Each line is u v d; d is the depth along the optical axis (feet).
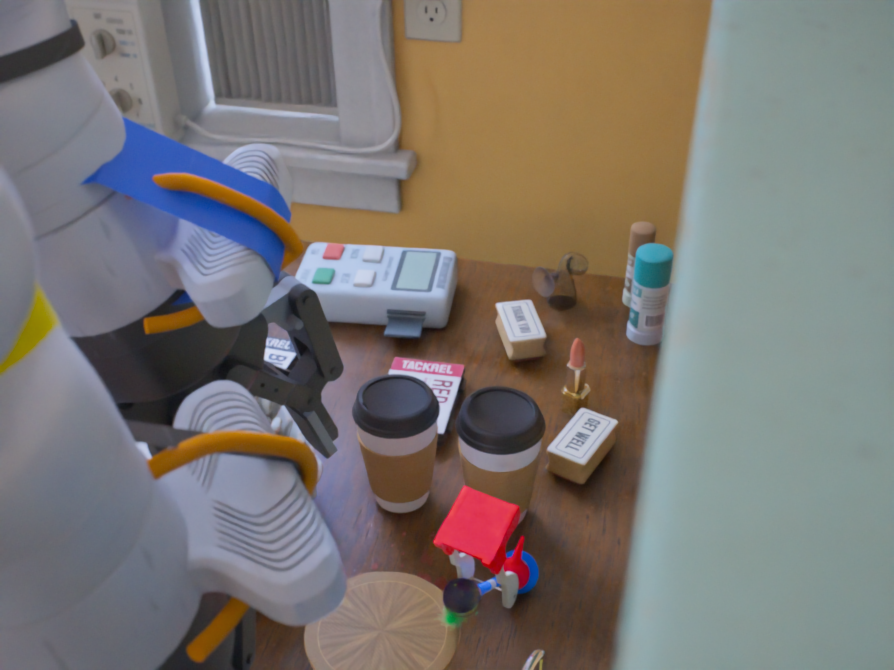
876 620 0.329
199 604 1.074
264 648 2.469
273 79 4.782
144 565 0.957
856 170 0.556
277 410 2.602
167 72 4.447
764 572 0.345
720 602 0.336
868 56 0.674
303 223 4.934
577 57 4.129
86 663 0.959
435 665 2.173
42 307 0.857
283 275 1.677
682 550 0.353
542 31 4.099
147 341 1.397
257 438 1.057
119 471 0.895
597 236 4.596
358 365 3.299
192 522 1.064
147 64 4.305
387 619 2.268
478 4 4.095
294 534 1.042
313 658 2.193
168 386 1.458
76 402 0.833
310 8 4.547
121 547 0.918
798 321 0.453
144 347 1.401
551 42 4.117
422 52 4.272
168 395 1.473
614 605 2.546
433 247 4.839
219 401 1.155
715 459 0.387
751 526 0.361
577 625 2.502
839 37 0.699
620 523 2.754
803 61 0.670
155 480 1.004
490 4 4.084
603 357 3.304
